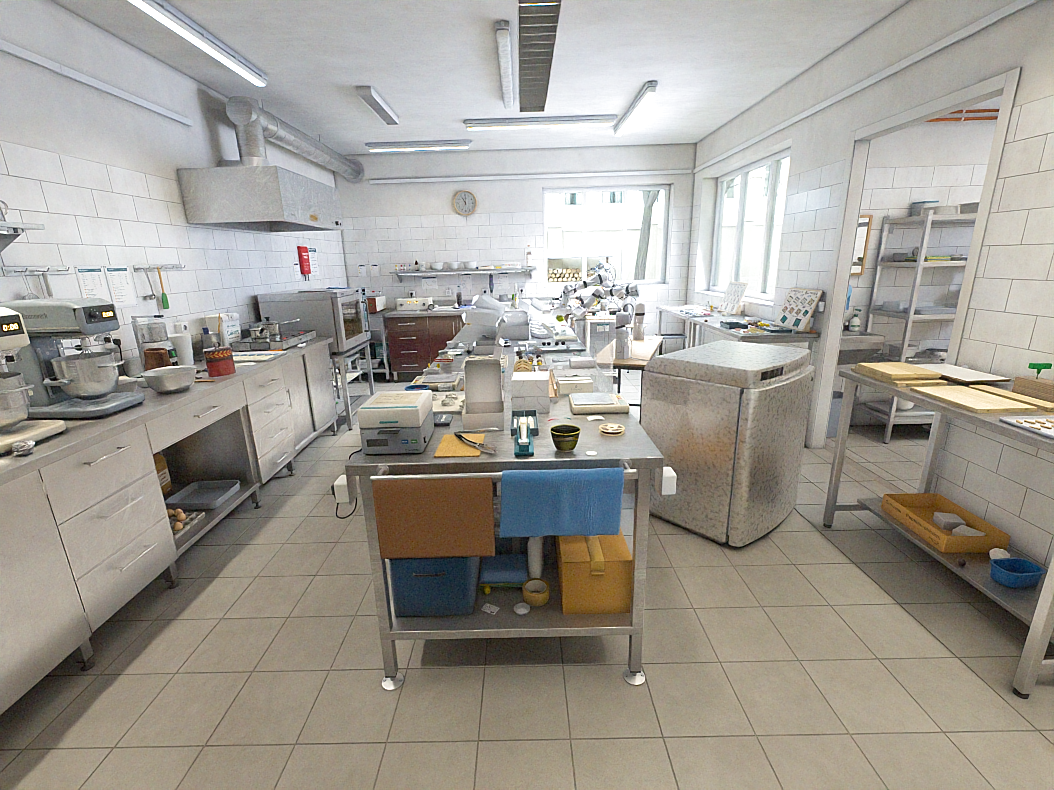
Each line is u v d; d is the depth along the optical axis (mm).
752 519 2521
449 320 6110
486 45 3180
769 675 1802
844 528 2737
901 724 1601
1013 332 2238
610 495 1467
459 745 1577
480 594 1922
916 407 4081
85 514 1878
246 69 3290
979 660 1839
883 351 4147
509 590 1940
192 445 3069
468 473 1470
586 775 1474
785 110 4095
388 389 6068
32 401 2116
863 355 3878
